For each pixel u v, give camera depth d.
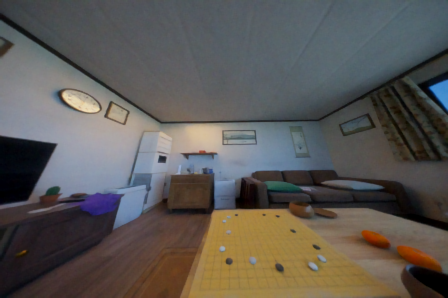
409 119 1.064
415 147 1.043
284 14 0.693
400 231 0.433
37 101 0.820
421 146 1.024
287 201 1.090
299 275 0.242
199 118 2.124
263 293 0.208
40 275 0.590
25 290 0.517
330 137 2.023
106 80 1.189
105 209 0.847
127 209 1.146
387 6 0.664
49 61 0.880
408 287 0.203
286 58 0.973
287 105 1.714
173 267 0.624
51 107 0.884
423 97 0.997
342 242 0.374
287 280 0.231
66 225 0.659
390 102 1.208
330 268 0.257
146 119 1.905
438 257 0.309
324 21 0.728
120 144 1.439
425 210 1.054
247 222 0.478
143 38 0.811
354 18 0.716
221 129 2.243
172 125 2.285
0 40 0.688
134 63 1.002
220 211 0.603
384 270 0.272
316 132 2.198
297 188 1.176
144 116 1.861
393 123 1.181
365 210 0.643
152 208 1.535
